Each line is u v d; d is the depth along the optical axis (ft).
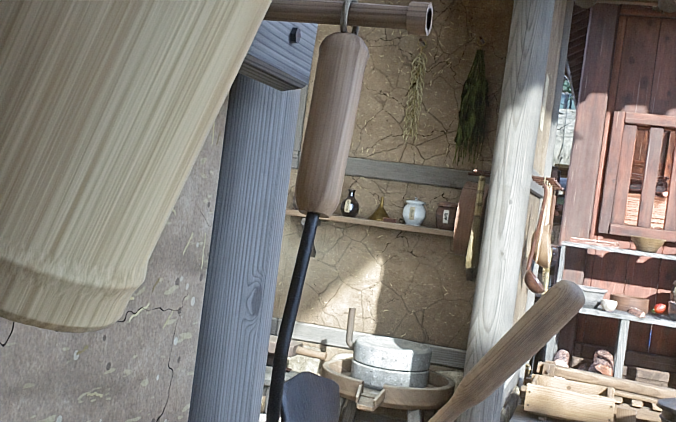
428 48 14.345
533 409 11.104
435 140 14.290
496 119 14.024
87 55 0.819
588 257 19.240
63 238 0.856
